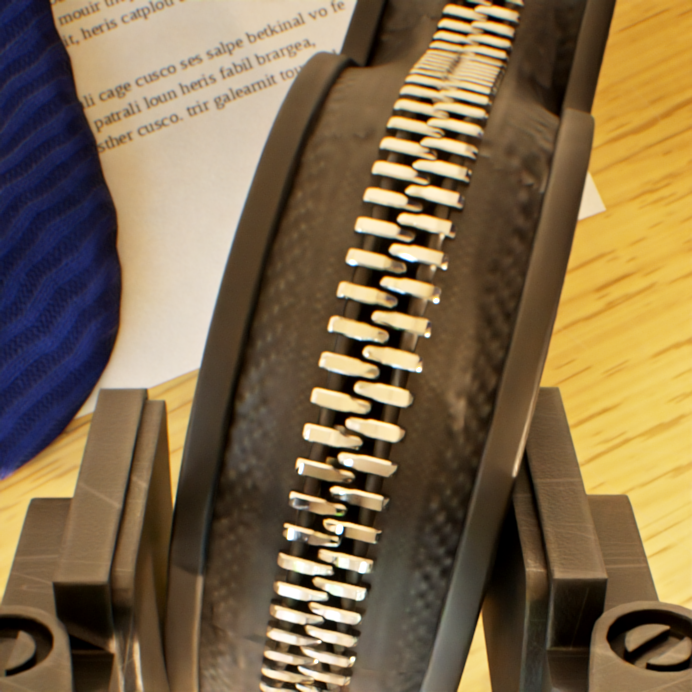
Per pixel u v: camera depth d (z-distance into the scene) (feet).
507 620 0.542
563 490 0.520
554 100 0.621
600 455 0.916
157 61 0.917
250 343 0.492
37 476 0.902
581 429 0.916
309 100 0.513
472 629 0.524
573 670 0.487
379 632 0.531
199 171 0.914
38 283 0.887
